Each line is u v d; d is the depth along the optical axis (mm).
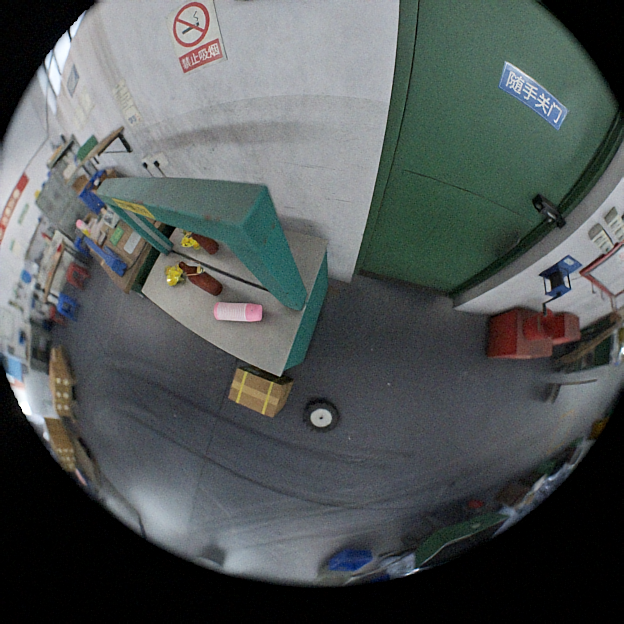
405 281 1504
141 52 219
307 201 831
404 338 1290
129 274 723
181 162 808
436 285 1390
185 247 885
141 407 942
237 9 177
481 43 158
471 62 229
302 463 844
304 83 383
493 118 334
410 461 763
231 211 242
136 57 229
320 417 1036
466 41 181
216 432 950
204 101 469
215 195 262
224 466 774
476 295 1062
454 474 564
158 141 683
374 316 1394
